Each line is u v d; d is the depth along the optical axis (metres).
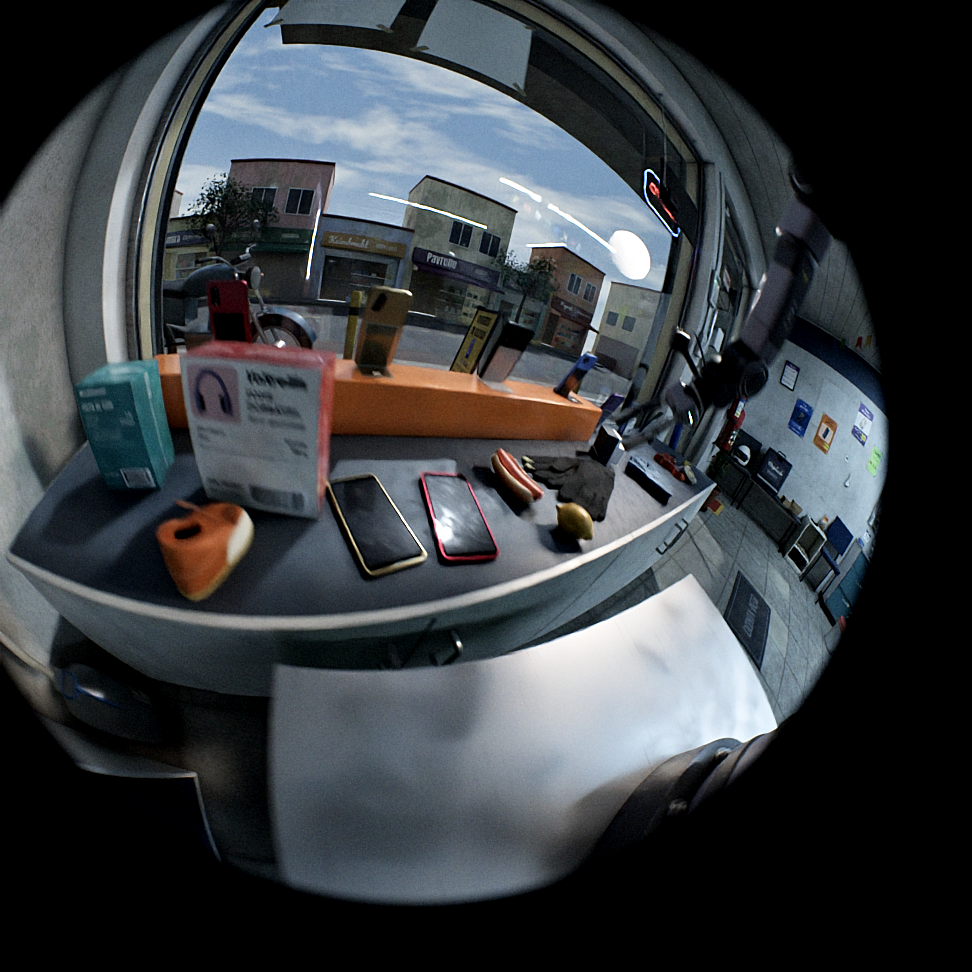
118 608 0.128
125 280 0.315
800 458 1.009
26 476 0.150
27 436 0.159
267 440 0.259
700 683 0.105
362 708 0.127
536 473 0.503
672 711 0.092
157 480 0.266
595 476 0.506
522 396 0.597
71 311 0.228
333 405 0.470
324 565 0.263
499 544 0.339
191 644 0.185
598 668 0.160
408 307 0.455
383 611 0.232
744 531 1.345
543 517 0.403
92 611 0.125
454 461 0.503
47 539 0.114
